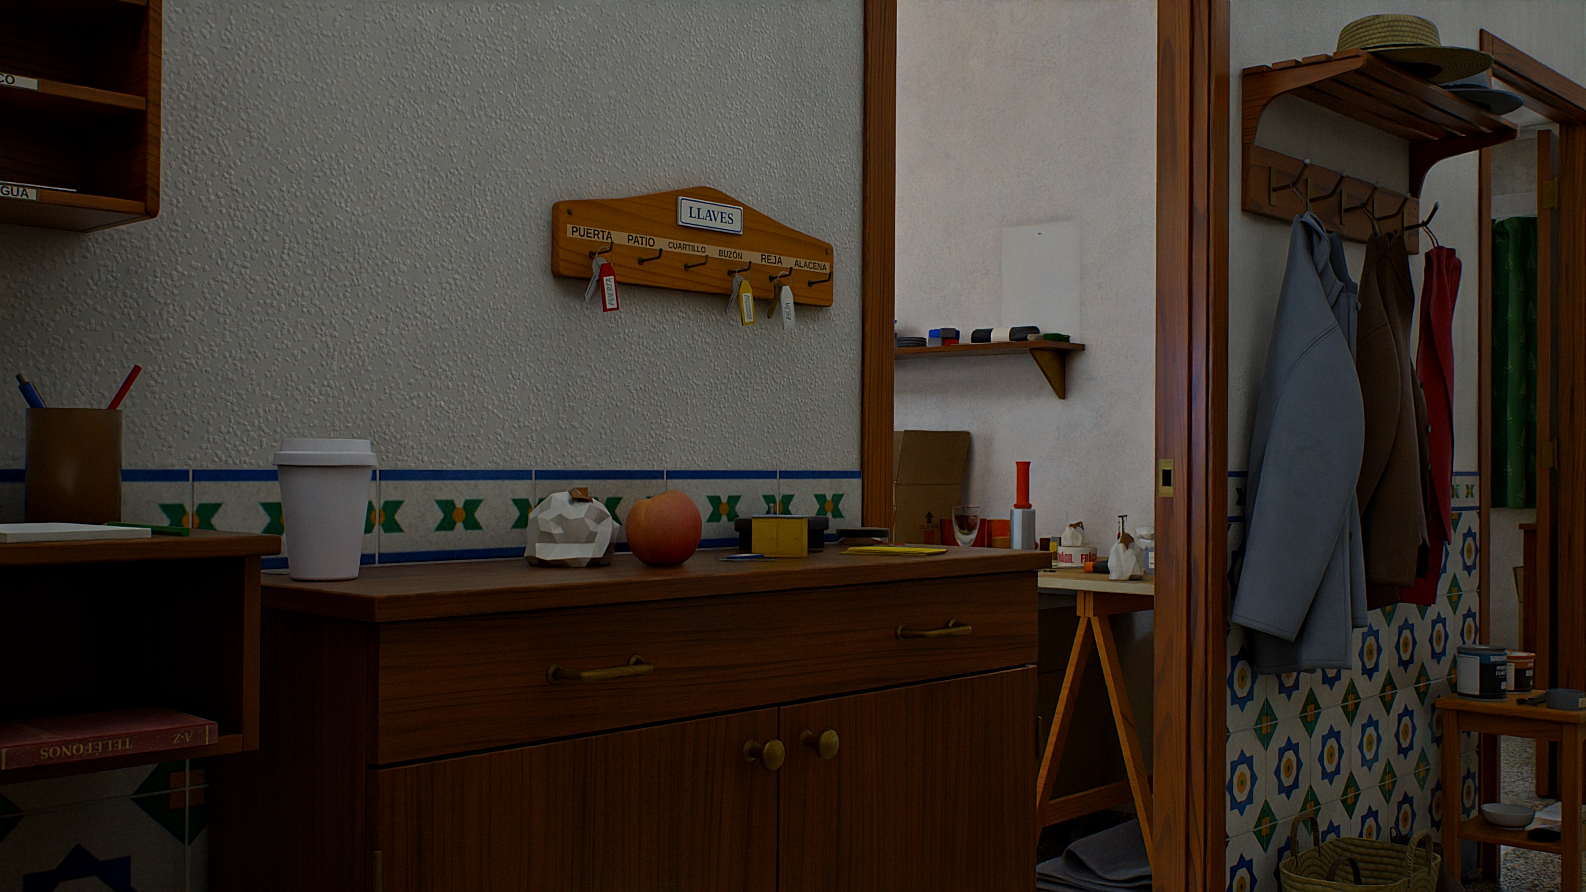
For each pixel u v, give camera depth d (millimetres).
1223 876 2931
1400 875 3170
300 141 1550
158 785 1438
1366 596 3254
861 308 2179
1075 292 4318
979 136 4548
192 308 1468
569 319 1799
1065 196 4345
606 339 1840
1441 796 3744
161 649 1315
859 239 2176
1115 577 3371
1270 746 3084
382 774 1272
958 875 1842
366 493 1415
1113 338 4234
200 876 1468
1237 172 2996
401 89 1635
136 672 1347
